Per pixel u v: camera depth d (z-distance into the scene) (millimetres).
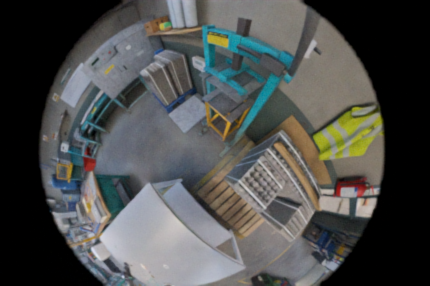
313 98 379
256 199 578
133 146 1588
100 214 442
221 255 502
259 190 596
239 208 1227
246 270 959
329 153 349
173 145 1579
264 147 779
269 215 787
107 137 1658
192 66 1186
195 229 1081
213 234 1061
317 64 189
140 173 1477
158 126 1661
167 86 1244
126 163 1515
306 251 847
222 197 1269
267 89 398
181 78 1298
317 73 233
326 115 350
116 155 1552
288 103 606
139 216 575
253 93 850
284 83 507
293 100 545
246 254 1109
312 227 1006
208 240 1036
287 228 496
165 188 1429
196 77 1380
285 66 209
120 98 1807
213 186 1304
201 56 886
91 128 1083
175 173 1482
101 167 1487
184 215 1129
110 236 456
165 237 541
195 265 466
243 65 477
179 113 1621
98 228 433
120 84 1046
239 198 1388
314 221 1051
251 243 1176
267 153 647
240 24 178
